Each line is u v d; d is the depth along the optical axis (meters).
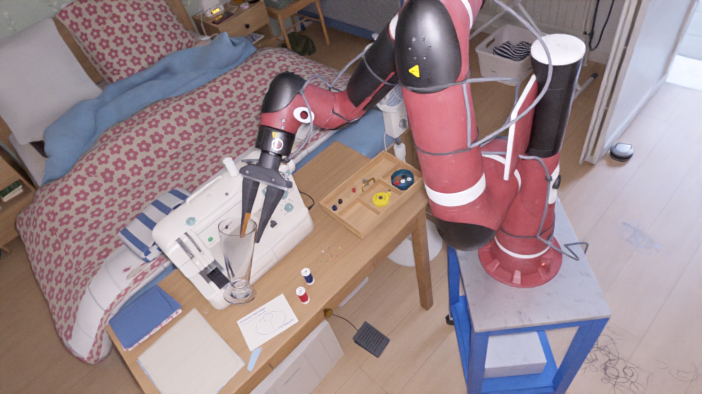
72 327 1.576
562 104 0.747
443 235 0.851
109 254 1.716
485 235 0.828
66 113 2.327
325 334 1.665
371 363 1.825
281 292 1.262
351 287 1.345
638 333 1.693
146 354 1.211
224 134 2.087
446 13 0.566
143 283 1.542
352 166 1.544
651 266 1.857
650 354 1.636
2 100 2.372
